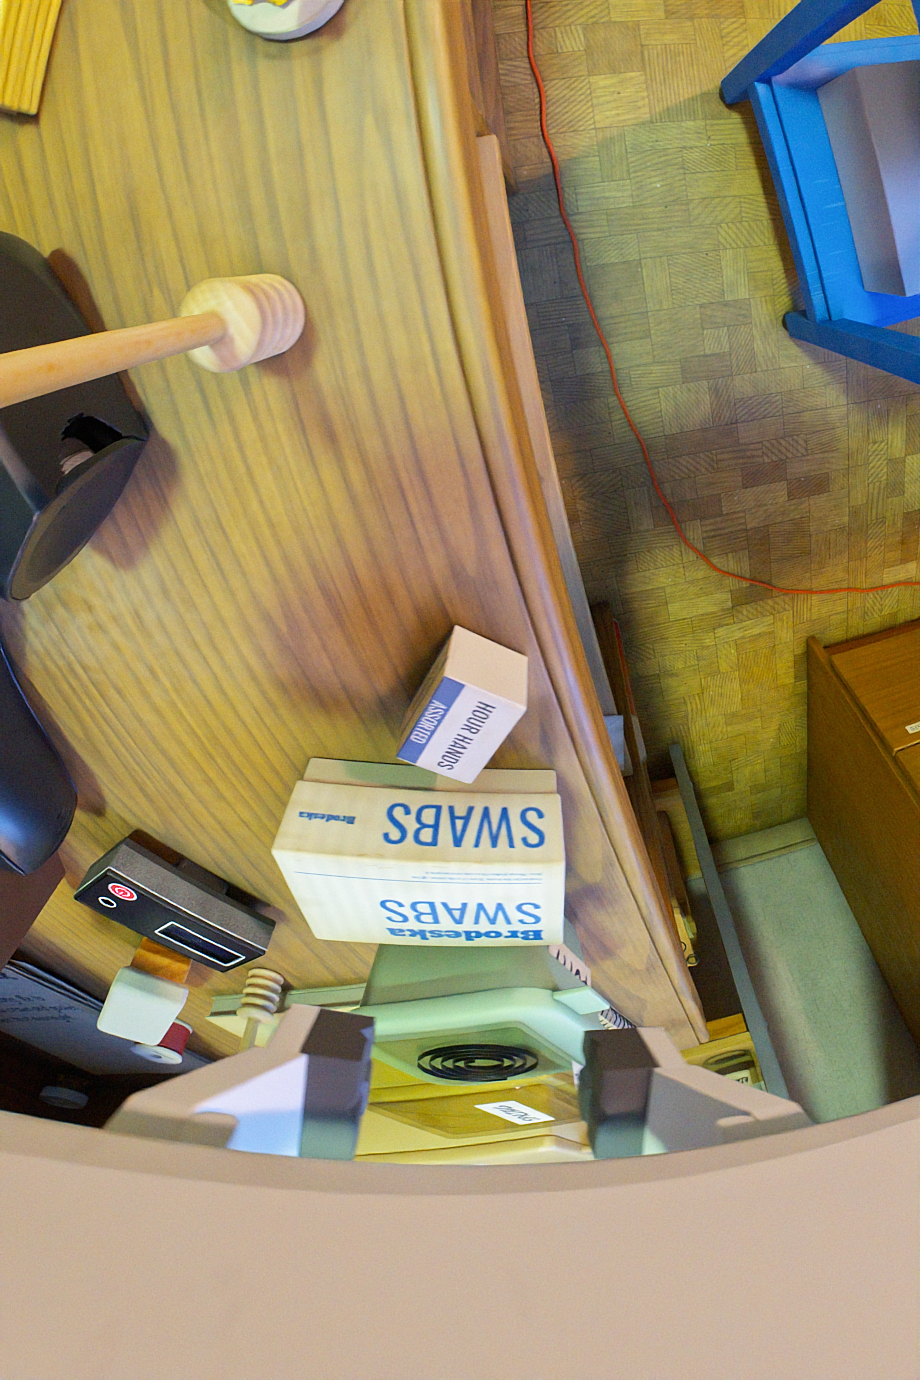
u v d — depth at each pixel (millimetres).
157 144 95
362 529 144
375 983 157
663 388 846
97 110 87
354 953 216
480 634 164
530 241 726
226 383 121
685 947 639
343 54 101
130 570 129
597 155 703
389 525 145
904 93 524
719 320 827
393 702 166
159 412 118
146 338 70
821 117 609
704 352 840
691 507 928
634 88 678
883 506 1016
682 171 736
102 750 146
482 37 552
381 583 151
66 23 77
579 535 902
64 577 123
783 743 1195
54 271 94
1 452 71
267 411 126
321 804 149
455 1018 142
